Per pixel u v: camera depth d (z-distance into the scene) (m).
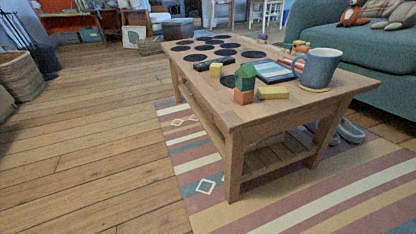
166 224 0.655
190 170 0.841
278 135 0.725
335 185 0.741
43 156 0.978
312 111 0.574
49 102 1.478
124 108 1.338
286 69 0.631
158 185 0.789
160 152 0.951
